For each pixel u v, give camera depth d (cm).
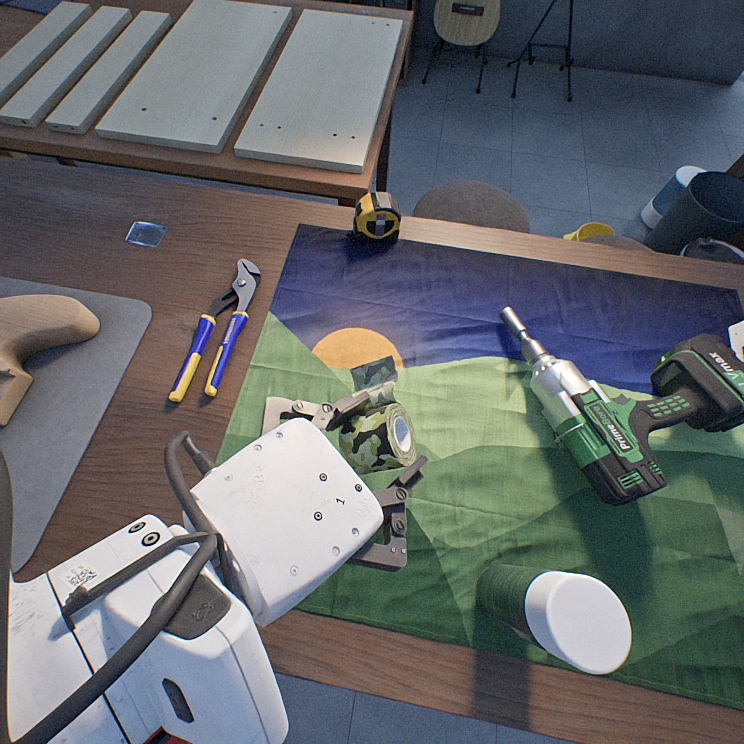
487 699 40.0
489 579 40.6
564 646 26.5
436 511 47.8
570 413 46.5
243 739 13.9
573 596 27.8
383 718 104.7
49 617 14.9
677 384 50.7
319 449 27.0
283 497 23.4
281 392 54.4
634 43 228.8
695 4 209.5
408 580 44.5
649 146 211.3
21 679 13.6
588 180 198.8
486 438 51.9
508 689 40.4
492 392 54.8
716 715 39.7
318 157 73.6
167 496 48.2
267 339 58.1
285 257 65.1
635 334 59.4
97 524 46.7
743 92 234.8
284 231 67.7
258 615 21.7
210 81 83.8
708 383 47.6
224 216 69.0
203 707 14.0
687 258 66.3
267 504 22.7
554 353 57.7
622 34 226.2
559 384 48.6
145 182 72.5
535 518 47.6
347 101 81.4
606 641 26.7
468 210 96.8
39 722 12.1
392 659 41.3
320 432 28.2
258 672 14.1
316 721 104.2
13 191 71.0
